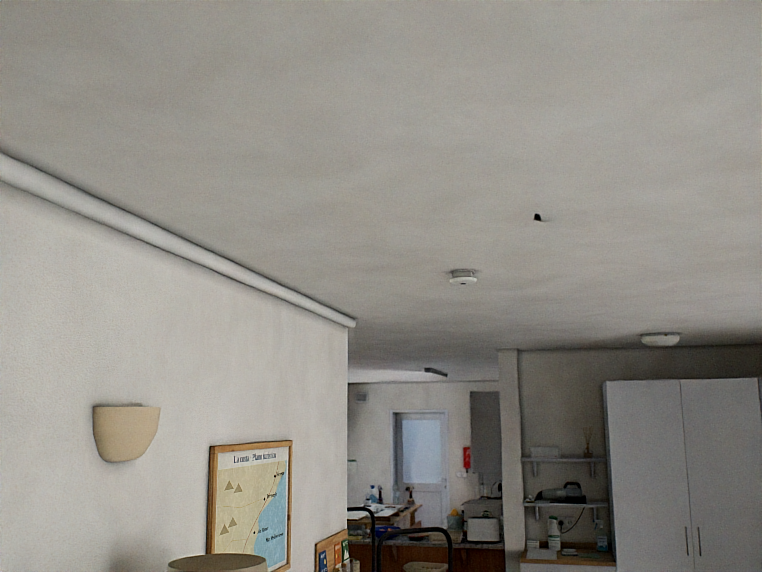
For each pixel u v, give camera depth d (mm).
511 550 5750
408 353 6421
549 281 3125
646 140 1552
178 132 1494
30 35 1117
